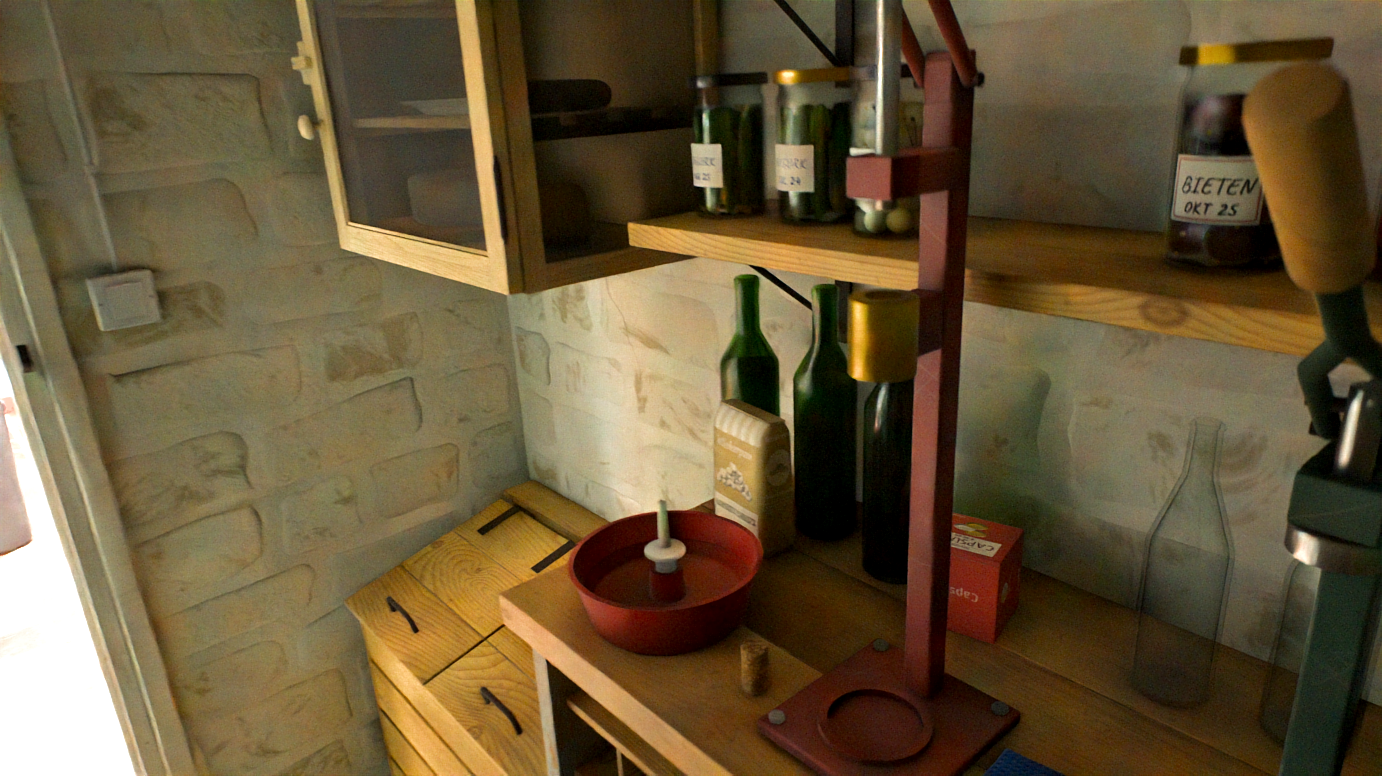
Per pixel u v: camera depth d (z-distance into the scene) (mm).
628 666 840
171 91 1300
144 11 1259
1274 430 758
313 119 1438
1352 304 333
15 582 2770
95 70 1238
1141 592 885
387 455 1654
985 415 970
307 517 1574
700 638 848
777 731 730
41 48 1194
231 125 1361
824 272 781
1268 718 733
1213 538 822
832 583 960
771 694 792
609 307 1478
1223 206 594
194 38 1308
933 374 665
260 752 1610
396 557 1707
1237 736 715
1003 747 717
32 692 2237
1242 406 774
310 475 1565
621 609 827
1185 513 834
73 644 2430
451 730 1391
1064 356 889
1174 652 820
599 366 1549
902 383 1046
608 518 1658
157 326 1354
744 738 741
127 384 1344
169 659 1473
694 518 994
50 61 1204
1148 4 748
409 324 1622
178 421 1401
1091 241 750
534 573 1548
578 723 1051
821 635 872
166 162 1314
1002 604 847
